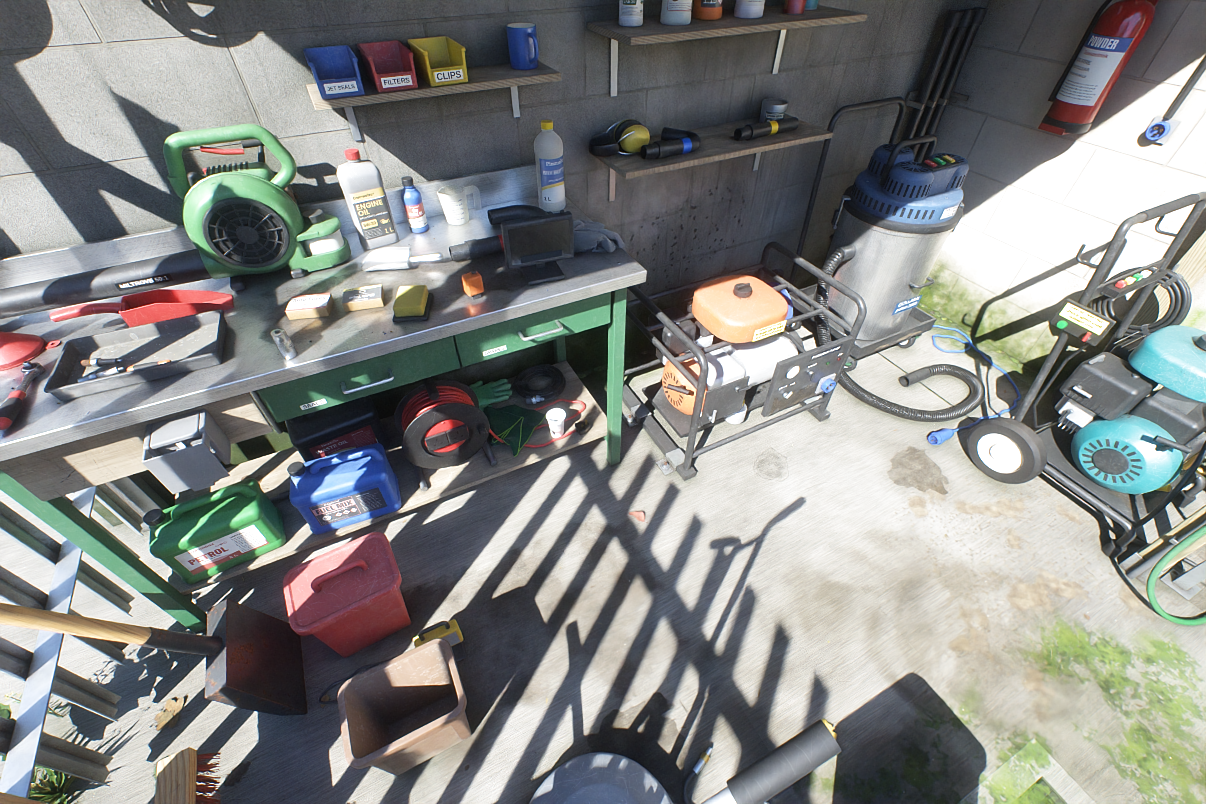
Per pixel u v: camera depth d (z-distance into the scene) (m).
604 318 1.506
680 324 1.954
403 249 1.408
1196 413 1.568
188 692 1.439
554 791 1.212
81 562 1.409
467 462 1.819
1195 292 1.871
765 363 2.050
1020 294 2.379
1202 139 1.741
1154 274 1.654
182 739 1.359
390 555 1.424
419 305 1.211
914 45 2.099
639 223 2.029
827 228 2.565
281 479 1.764
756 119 1.952
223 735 1.366
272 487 1.740
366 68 1.295
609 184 1.855
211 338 1.172
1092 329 1.578
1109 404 1.637
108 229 1.301
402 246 1.489
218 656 1.240
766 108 1.859
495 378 2.190
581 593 1.645
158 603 1.412
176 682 1.457
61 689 1.212
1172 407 1.586
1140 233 1.952
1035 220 2.236
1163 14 1.730
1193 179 1.788
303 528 1.628
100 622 1.062
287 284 1.342
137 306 1.221
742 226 2.292
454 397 1.663
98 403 1.028
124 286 1.219
